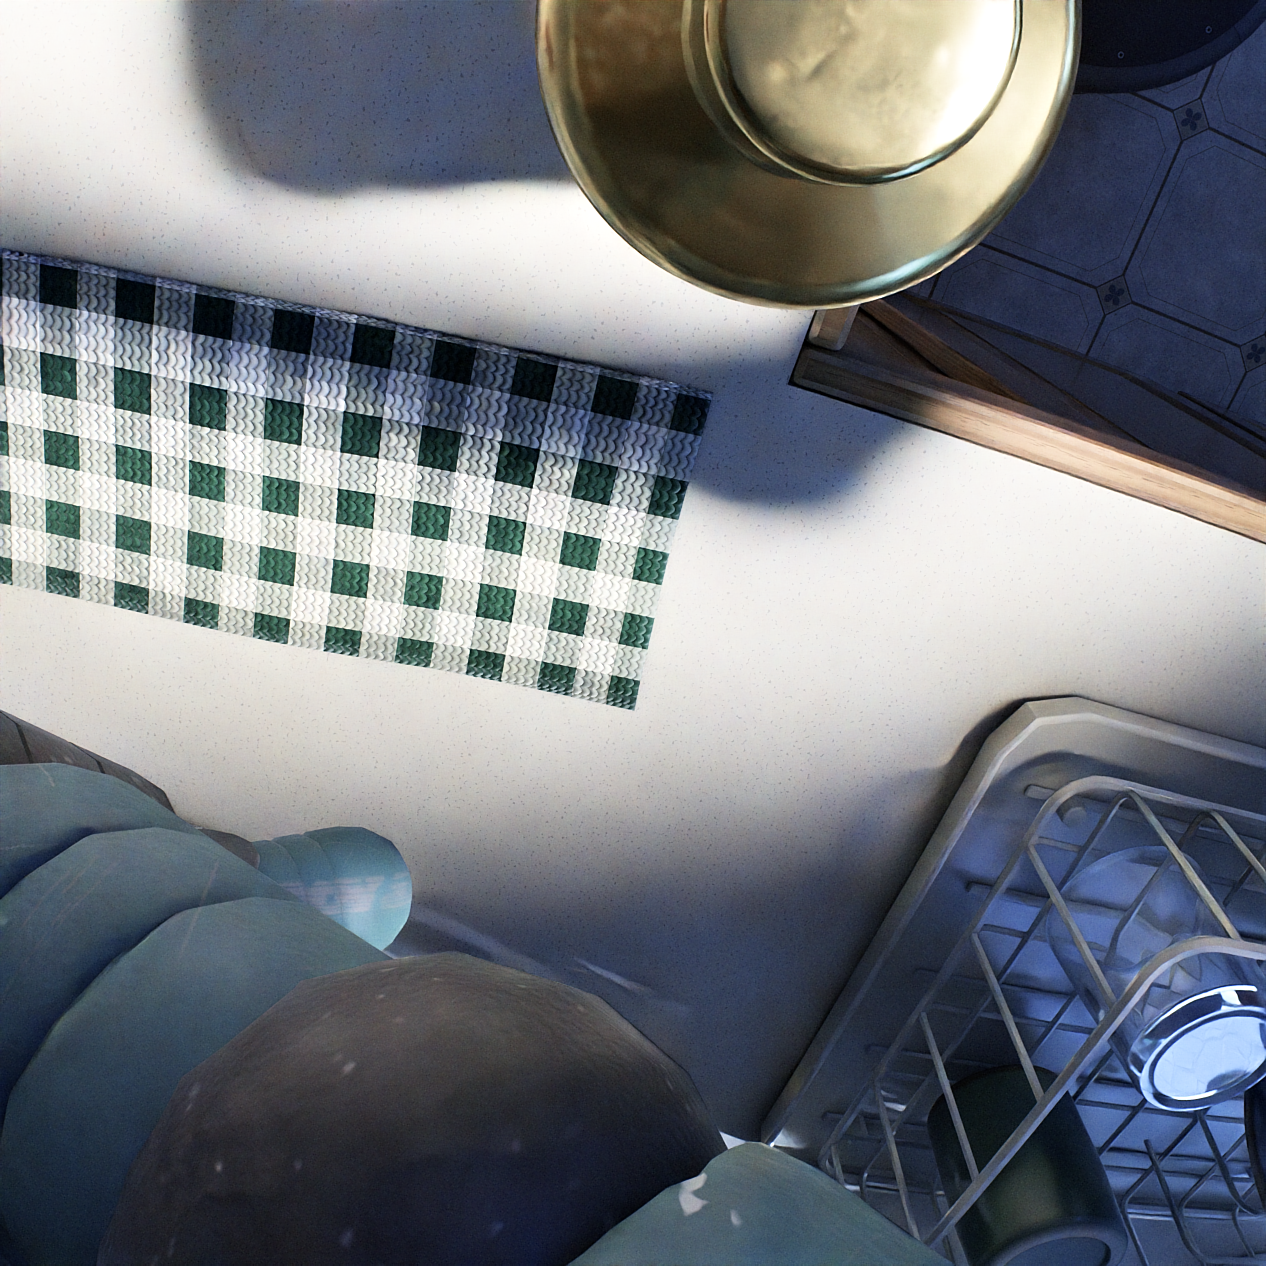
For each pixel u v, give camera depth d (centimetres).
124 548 40.2
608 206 17.9
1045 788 46.0
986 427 38.7
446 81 32.9
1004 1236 44.6
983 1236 45.6
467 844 47.8
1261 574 41.8
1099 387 86.2
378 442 38.5
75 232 34.8
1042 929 50.3
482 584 41.2
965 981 51.5
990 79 13.8
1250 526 40.7
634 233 18.1
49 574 40.7
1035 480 39.8
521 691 44.0
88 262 35.3
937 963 51.3
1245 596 42.2
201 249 35.3
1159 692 44.4
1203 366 128.5
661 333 37.0
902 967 51.3
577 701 44.2
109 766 5.5
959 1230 47.7
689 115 16.5
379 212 34.9
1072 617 42.6
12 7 31.1
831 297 18.5
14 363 36.6
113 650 42.8
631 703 43.9
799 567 41.4
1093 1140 59.0
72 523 39.7
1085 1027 51.7
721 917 50.1
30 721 44.5
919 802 47.0
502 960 51.3
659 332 37.0
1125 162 116.7
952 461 39.4
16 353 36.4
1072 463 39.4
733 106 14.1
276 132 33.5
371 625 42.0
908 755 45.8
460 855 48.1
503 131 33.7
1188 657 43.6
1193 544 41.1
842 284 18.2
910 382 38.0
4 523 39.6
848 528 40.7
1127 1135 58.9
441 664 42.9
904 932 50.2
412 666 43.3
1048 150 17.4
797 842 48.0
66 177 33.9
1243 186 117.6
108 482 38.9
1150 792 43.4
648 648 43.1
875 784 46.5
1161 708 44.8
